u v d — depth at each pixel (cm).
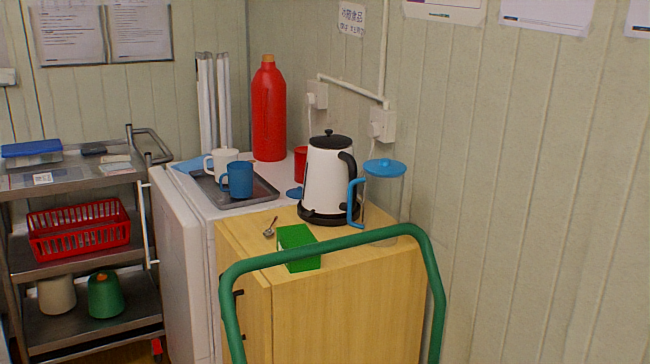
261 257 106.8
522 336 116.6
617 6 86.3
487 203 119.7
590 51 91.7
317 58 181.0
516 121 108.6
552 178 102.9
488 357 127.7
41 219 221.4
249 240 136.9
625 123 88.2
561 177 101.1
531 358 115.3
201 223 149.4
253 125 188.5
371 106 149.8
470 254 127.5
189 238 146.9
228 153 166.3
